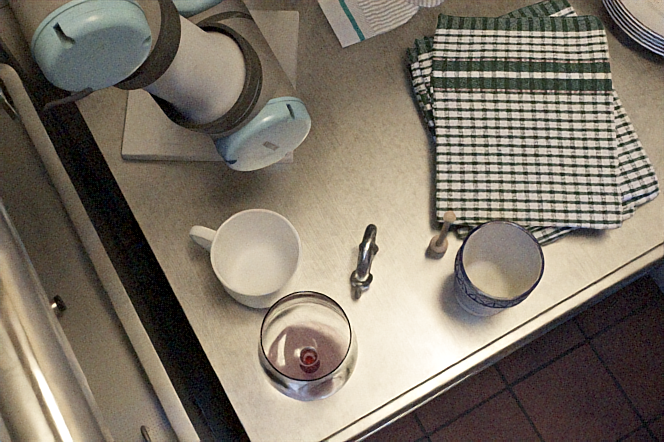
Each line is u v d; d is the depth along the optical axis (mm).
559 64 912
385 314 862
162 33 567
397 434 1658
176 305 1748
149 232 893
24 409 229
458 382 1573
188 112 681
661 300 1746
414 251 884
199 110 674
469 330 856
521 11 942
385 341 852
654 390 1685
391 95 946
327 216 898
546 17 932
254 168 769
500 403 1677
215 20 736
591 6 984
